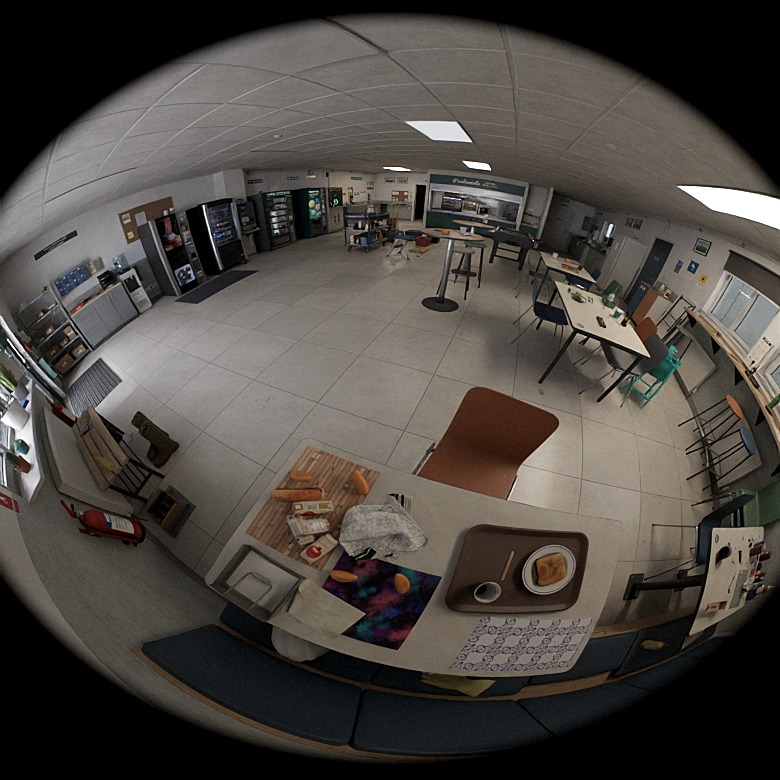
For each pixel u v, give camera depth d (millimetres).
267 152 2121
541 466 1487
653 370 1622
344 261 4169
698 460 1347
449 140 1955
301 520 552
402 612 427
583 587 420
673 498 1139
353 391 1916
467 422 1063
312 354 2212
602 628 469
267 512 622
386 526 579
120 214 1669
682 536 856
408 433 1670
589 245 5360
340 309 2802
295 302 2945
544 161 2044
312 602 432
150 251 2571
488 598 416
